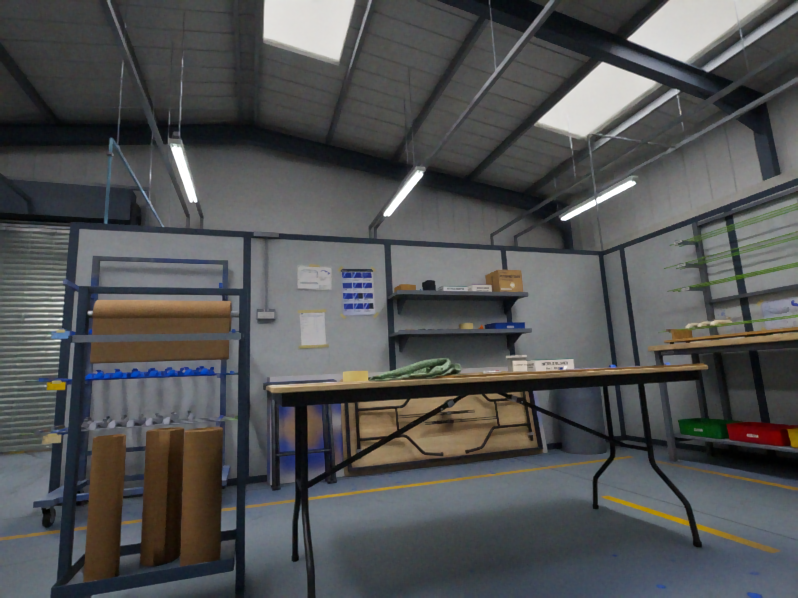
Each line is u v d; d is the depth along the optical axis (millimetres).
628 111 6441
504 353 4204
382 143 7839
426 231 8428
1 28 4933
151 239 3411
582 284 4637
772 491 2520
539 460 3674
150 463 1526
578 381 1716
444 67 5914
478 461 3750
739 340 2919
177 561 1500
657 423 4133
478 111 6743
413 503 2614
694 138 5253
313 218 7774
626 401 4478
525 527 2129
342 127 7471
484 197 8658
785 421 3141
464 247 4266
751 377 3357
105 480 1392
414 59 5821
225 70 6229
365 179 8219
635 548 1827
